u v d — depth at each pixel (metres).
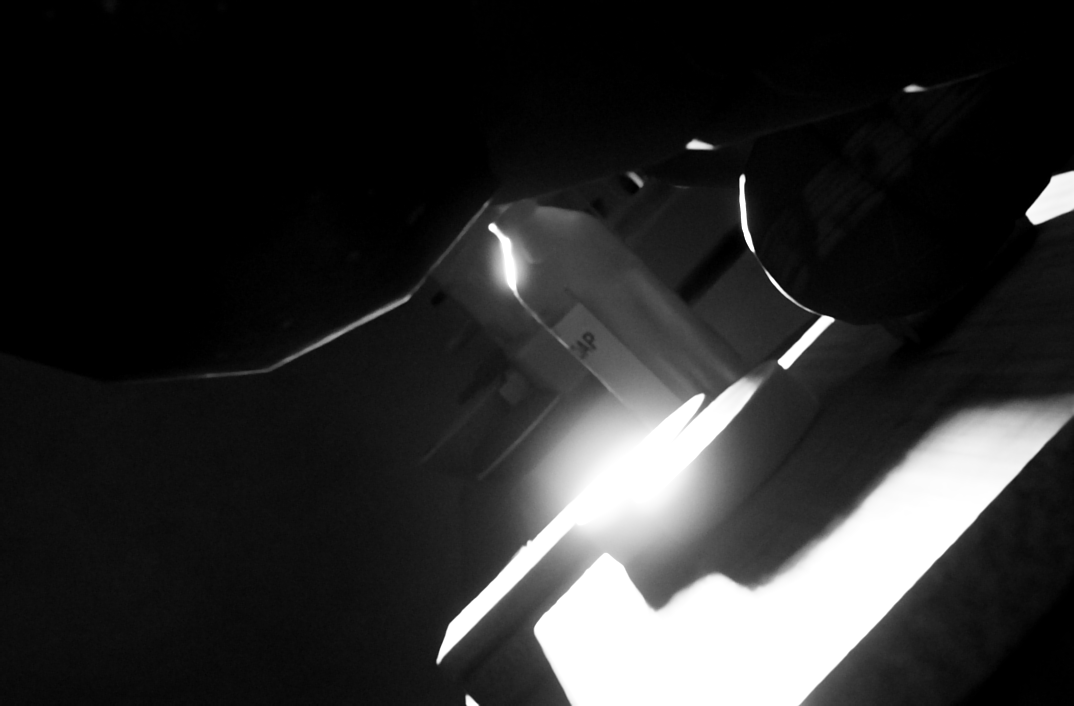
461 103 0.053
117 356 0.055
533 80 0.053
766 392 0.706
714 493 0.700
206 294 0.052
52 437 3.100
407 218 0.053
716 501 0.700
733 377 1.028
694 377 1.022
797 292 0.113
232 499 3.110
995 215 0.109
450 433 2.207
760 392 0.705
